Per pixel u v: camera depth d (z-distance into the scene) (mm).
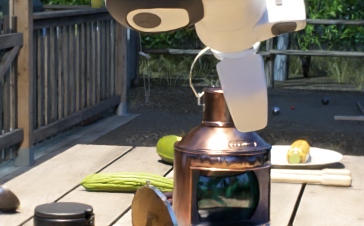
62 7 9127
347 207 1947
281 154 2477
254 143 1621
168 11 1195
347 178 2133
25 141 6627
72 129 8273
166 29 1225
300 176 2157
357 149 7450
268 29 1272
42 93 7083
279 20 1266
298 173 2210
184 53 11749
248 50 1330
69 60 7686
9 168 6545
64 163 2365
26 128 6616
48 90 7212
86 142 7624
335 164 2403
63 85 7558
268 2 1276
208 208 1638
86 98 8447
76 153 2502
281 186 2134
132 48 11570
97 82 8560
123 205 1933
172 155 2334
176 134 8085
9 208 1846
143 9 1193
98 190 2049
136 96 10676
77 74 7938
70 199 1980
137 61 11778
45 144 7525
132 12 1200
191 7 1195
